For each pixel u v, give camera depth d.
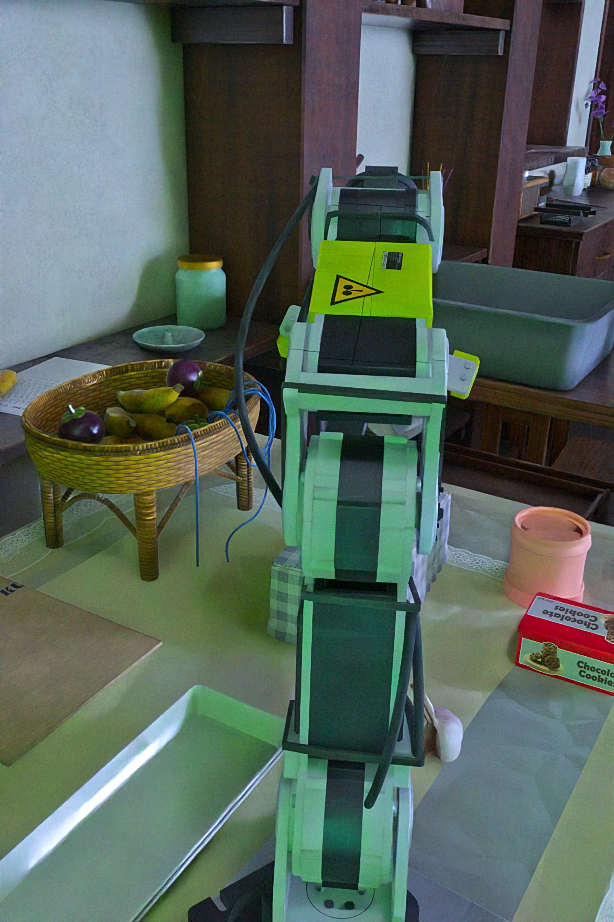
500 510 1.229
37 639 0.928
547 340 1.474
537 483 1.902
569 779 0.765
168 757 0.763
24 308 1.504
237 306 1.817
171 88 1.684
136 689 0.865
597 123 4.899
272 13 1.521
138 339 1.615
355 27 1.671
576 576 0.992
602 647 0.859
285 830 0.519
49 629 0.944
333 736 0.511
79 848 0.674
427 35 2.421
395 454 0.451
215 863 0.679
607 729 0.824
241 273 1.783
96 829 0.691
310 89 1.592
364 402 0.424
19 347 1.515
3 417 1.290
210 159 1.729
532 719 0.835
